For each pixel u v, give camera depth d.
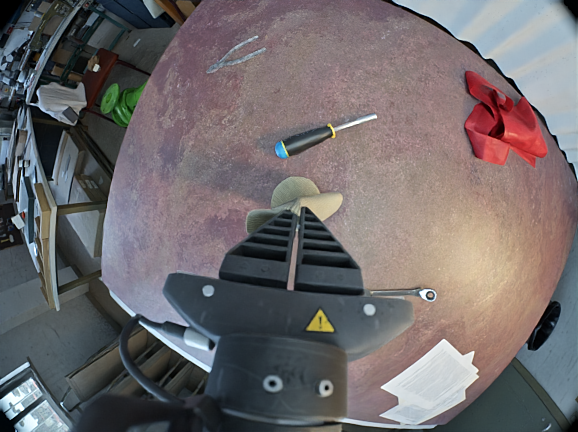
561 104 0.138
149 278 0.446
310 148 0.352
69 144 0.971
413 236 0.346
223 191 0.385
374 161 0.340
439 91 0.297
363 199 0.352
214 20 0.334
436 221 0.336
